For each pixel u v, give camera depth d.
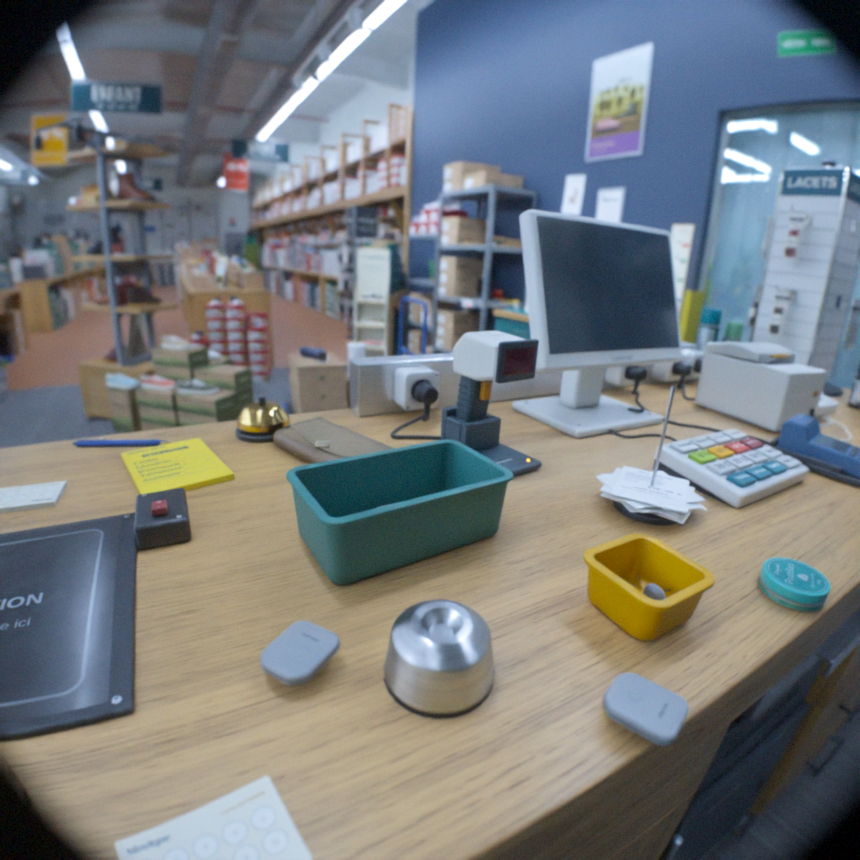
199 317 4.626
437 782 0.251
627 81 3.151
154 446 0.645
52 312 6.946
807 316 1.187
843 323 1.243
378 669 0.326
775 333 1.220
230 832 0.214
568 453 0.724
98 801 0.216
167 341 3.100
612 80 3.256
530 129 4.092
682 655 0.347
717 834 0.773
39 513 0.476
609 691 0.293
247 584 0.401
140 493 0.525
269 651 0.310
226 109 9.987
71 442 0.660
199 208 16.359
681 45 2.754
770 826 0.980
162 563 0.418
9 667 0.280
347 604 0.387
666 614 0.347
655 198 3.152
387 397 0.845
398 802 0.239
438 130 5.383
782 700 0.662
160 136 11.505
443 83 5.158
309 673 0.298
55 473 0.565
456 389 0.912
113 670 0.294
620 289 0.812
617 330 0.809
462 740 0.277
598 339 0.787
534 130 4.052
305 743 0.268
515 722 0.291
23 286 6.552
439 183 5.518
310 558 0.442
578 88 3.552
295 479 0.438
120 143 2.730
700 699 0.308
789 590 0.393
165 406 2.938
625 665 0.338
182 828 0.212
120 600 0.359
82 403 3.704
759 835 0.962
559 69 3.681
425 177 5.778
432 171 5.618
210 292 4.602
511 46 4.117
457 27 4.772
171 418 2.958
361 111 8.796
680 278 3.079
